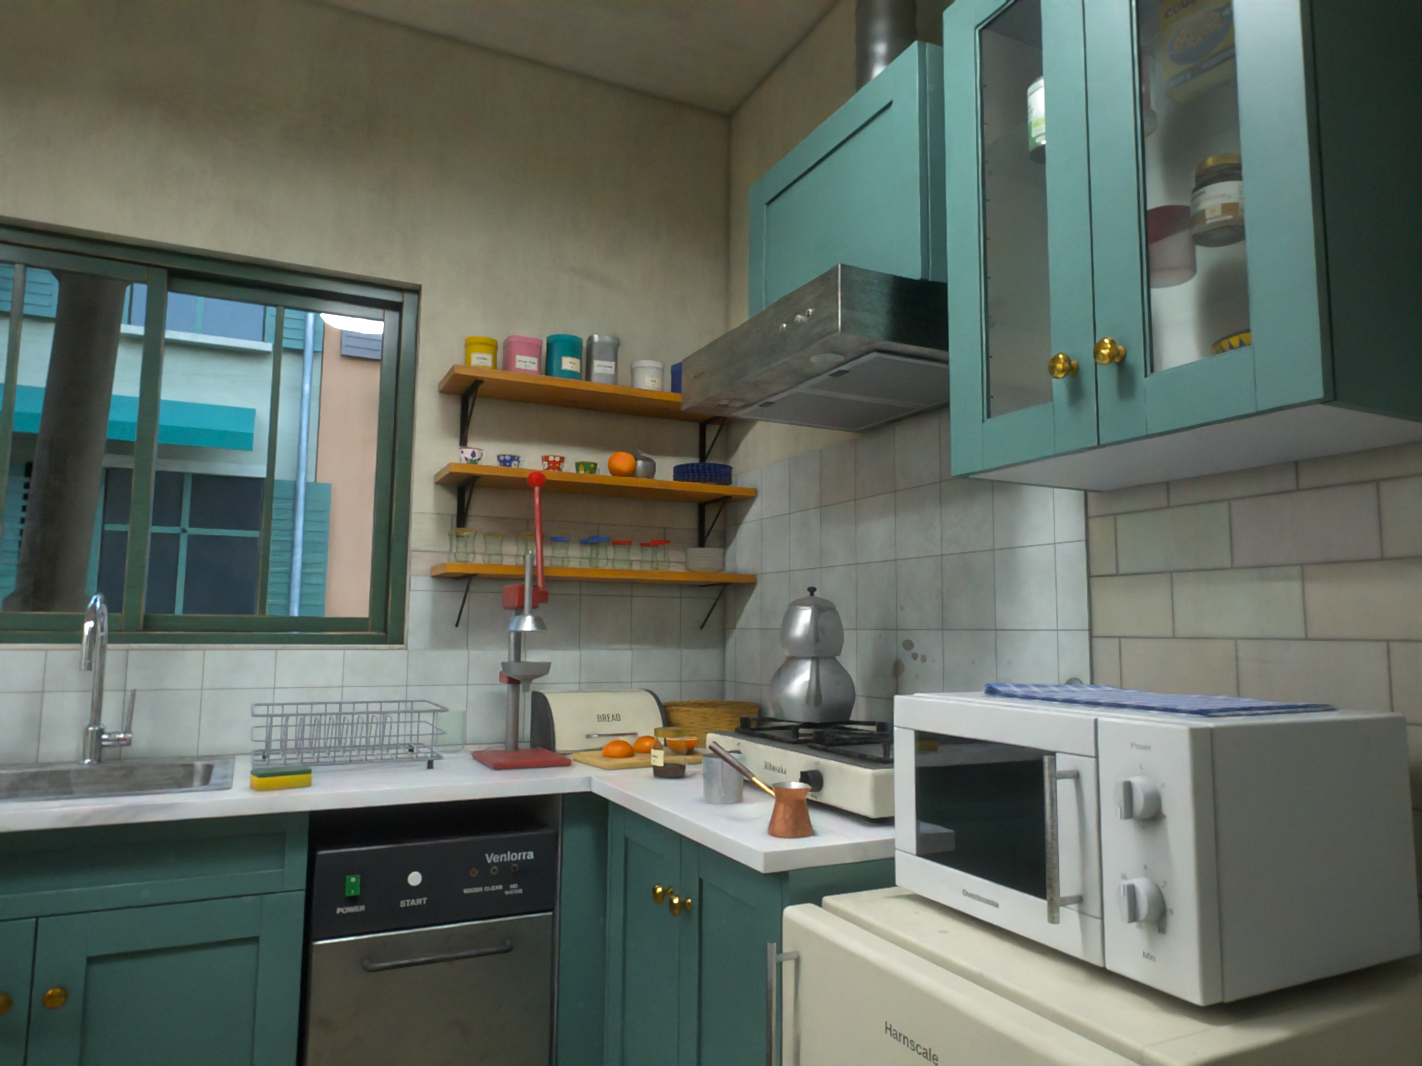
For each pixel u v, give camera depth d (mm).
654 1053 1665
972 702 1172
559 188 2659
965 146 1446
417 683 2360
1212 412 1046
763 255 2040
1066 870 1010
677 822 1517
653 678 2641
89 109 2163
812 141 1880
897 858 1268
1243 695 1323
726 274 2876
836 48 2390
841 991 1105
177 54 2255
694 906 1535
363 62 2449
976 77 1437
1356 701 1188
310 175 2365
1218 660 1360
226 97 2295
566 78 2699
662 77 2730
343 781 1808
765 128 2714
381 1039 1723
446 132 2529
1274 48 1004
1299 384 960
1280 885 923
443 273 2491
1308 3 988
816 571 2323
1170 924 895
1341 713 1032
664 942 1633
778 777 1668
